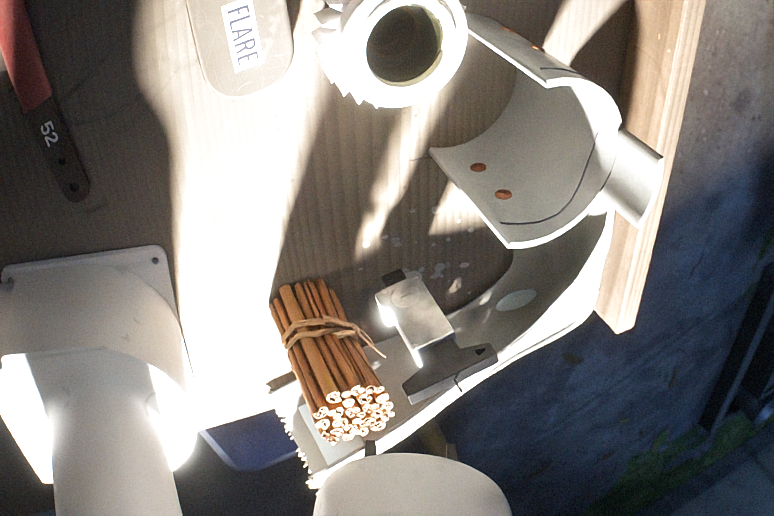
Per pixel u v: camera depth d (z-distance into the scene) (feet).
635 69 1.353
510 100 1.255
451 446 0.745
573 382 7.237
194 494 4.535
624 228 1.545
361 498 0.548
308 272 1.183
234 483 4.800
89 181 0.773
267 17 0.812
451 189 1.296
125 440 0.660
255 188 1.011
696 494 12.677
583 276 1.375
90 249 0.826
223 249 1.027
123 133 0.784
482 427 6.657
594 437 8.530
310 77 0.969
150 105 0.797
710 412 10.510
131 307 0.826
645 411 9.051
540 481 8.400
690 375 9.274
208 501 4.697
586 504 10.112
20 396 0.602
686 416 10.292
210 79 0.805
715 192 6.756
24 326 0.628
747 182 7.063
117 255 0.858
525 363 6.420
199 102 0.857
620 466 9.880
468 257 1.436
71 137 0.713
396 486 0.570
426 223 1.306
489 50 1.161
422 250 1.340
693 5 1.179
